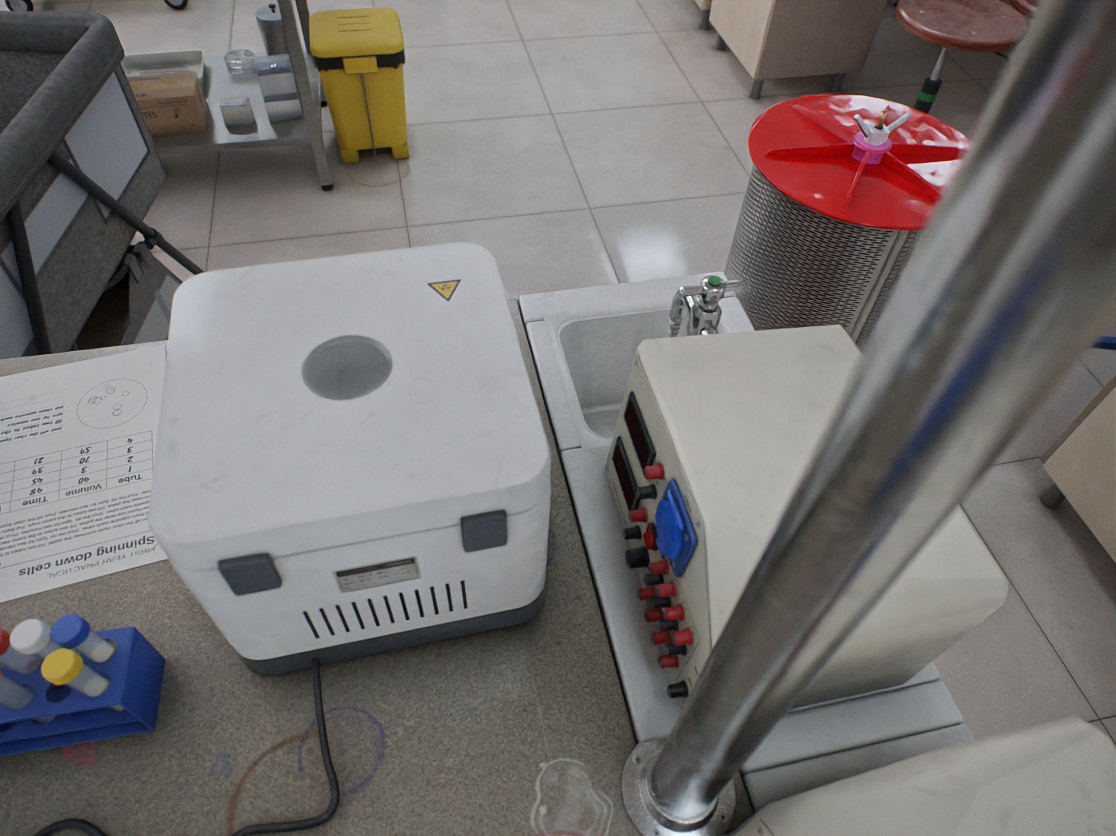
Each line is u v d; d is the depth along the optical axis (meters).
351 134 2.537
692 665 0.608
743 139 2.816
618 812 0.604
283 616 0.572
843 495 0.252
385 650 0.660
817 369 0.670
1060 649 1.602
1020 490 1.857
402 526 0.517
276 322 0.603
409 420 0.545
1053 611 1.657
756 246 1.307
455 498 0.508
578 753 0.630
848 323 1.301
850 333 1.320
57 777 0.605
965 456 0.217
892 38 3.384
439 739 0.633
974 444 0.213
